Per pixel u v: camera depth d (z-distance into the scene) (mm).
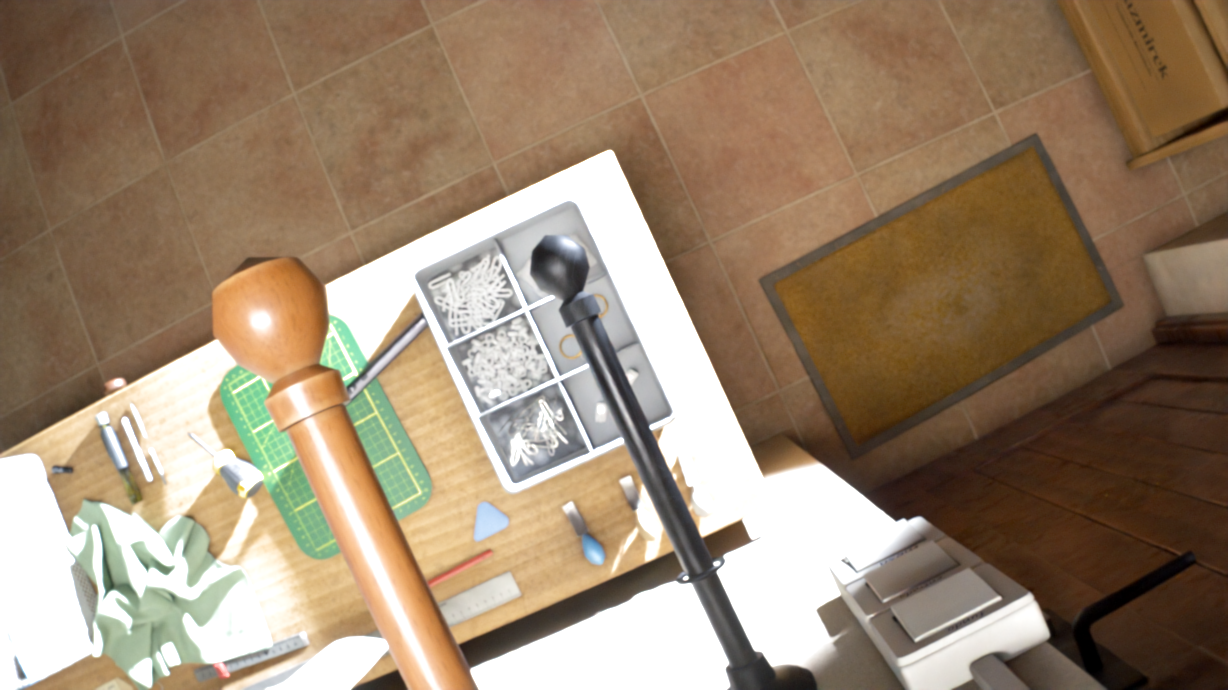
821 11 1871
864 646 637
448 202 1864
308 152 1866
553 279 603
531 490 1075
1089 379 1855
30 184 1866
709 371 1077
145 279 1861
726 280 1861
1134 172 1864
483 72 1869
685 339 1078
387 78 1869
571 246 608
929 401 1843
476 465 1075
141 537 1041
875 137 1866
